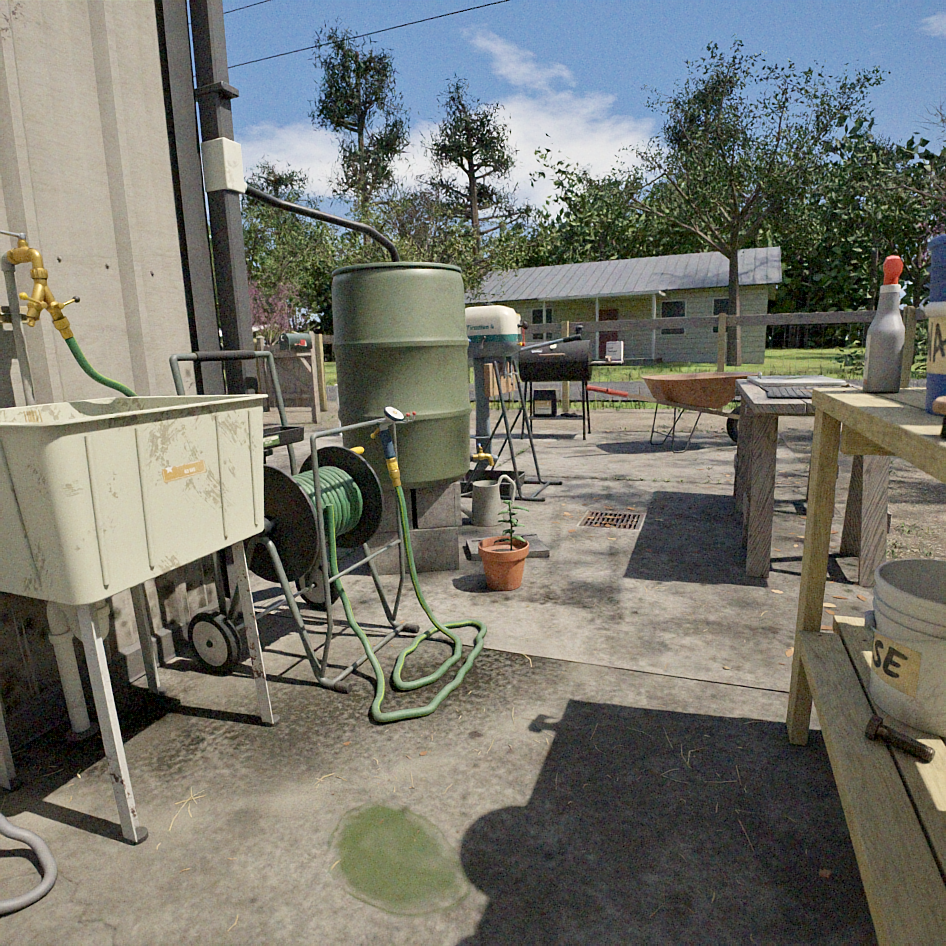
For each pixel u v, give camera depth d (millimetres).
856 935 922
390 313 2304
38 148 1474
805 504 3460
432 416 2413
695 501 3621
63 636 1461
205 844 1165
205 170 1932
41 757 1435
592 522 3292
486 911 1005
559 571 2571
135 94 1723
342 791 1307
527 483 4275
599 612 2158
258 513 1417
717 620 2055
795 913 969
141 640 1658
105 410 1570
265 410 10879
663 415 8080
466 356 2573
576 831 1173
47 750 1462
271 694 1700
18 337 1396
